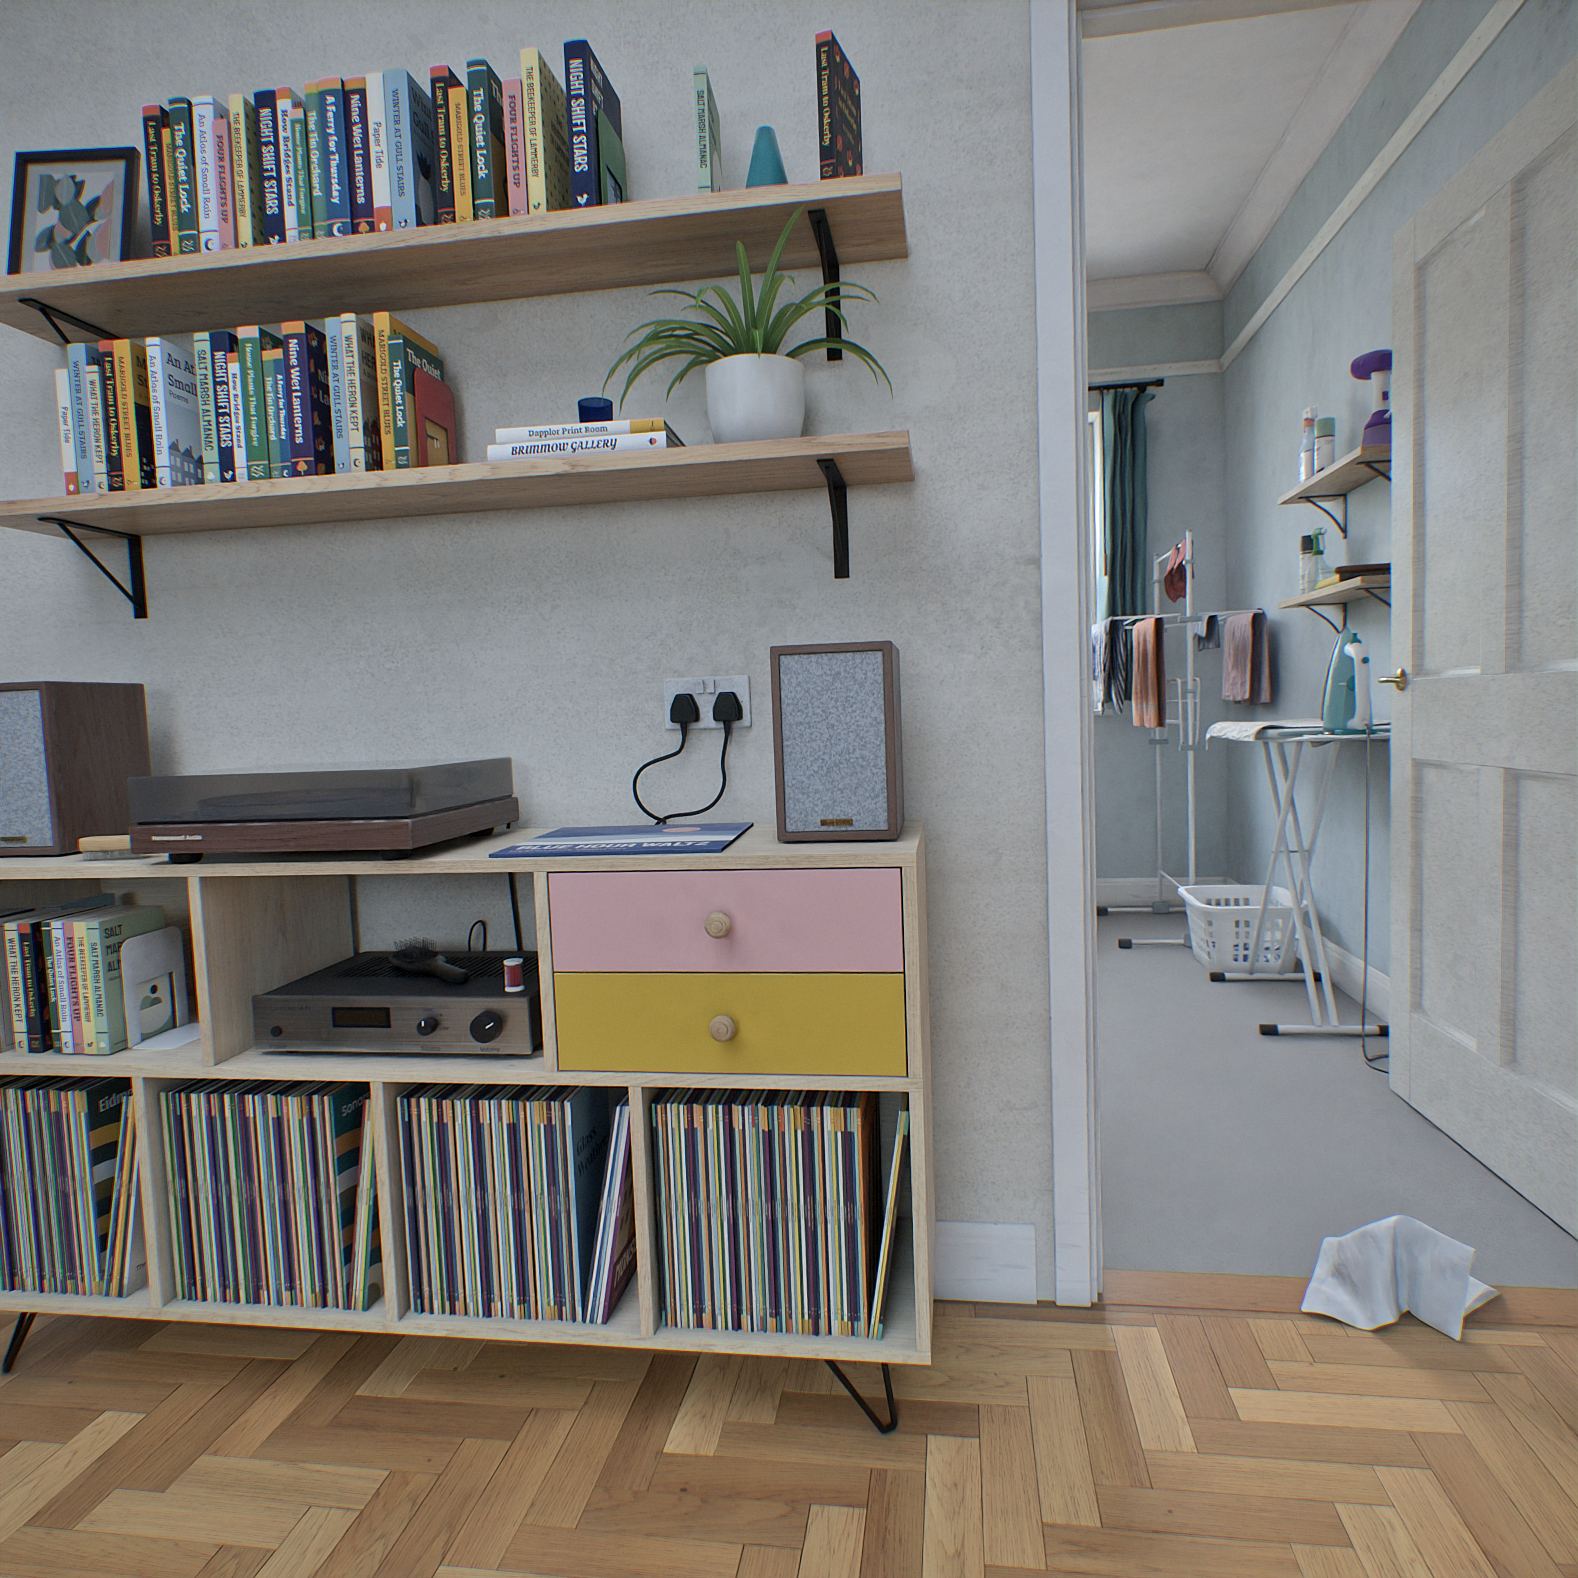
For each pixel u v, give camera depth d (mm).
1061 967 1658
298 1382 1579
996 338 1614
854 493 1666
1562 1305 1650
